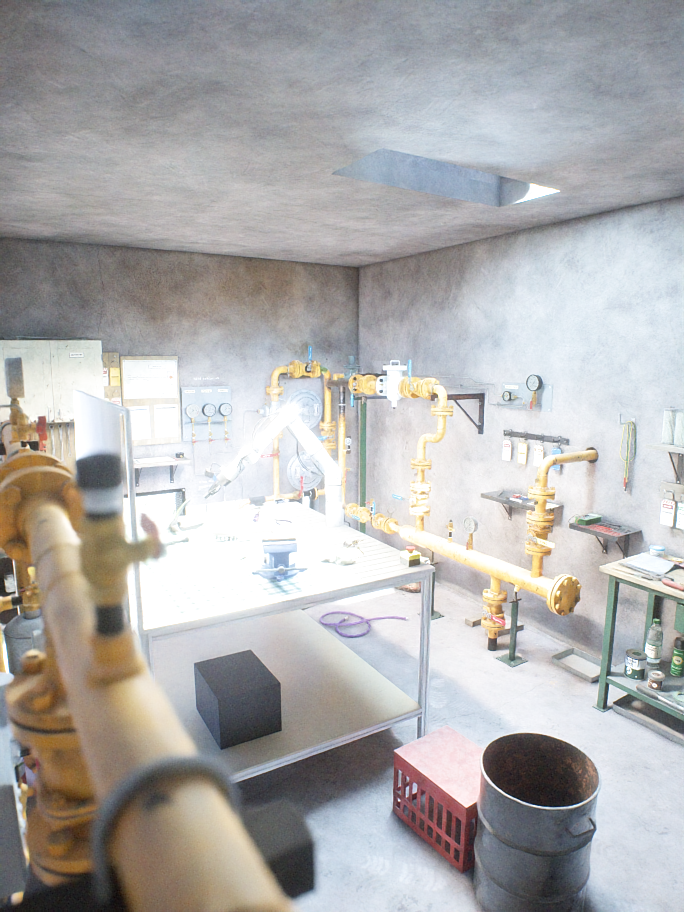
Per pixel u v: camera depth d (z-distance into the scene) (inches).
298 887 13.15
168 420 188.15
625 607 135.46
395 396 174.59
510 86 70.84
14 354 150.99
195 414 189.86
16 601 51.80
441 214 136.95
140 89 71.52
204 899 9.00
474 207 130.11
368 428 221.37
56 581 22.86
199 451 195.72
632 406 130.23
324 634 138.44
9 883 33.93
